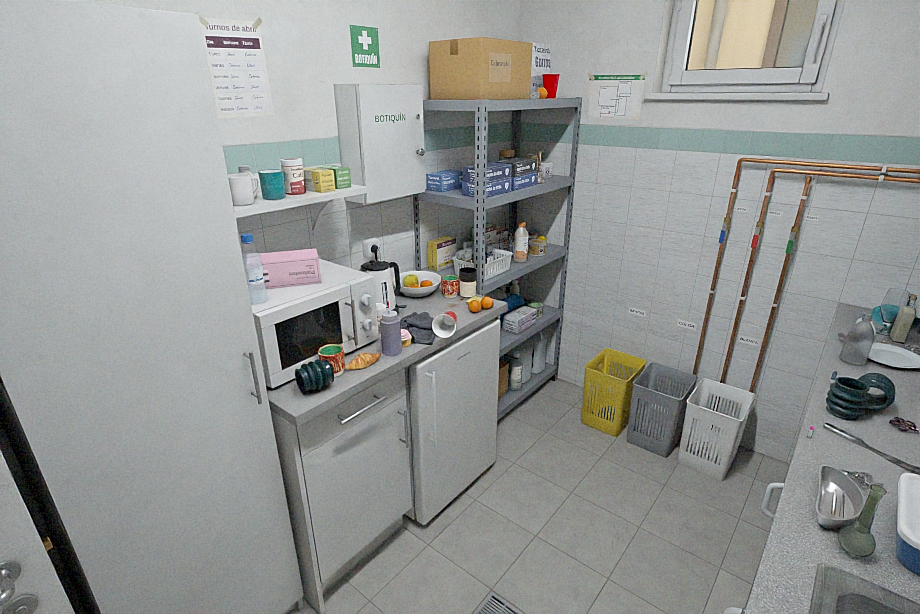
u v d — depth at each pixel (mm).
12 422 1149
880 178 1999
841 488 1197
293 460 1584
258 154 1824
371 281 1810
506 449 2728
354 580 1999
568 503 2368
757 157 2284
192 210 1202
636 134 2588
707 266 2568
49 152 969
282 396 1578
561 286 3142
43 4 910
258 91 1767
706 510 2325
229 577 1563
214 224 1251
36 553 884
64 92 964
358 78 2075
